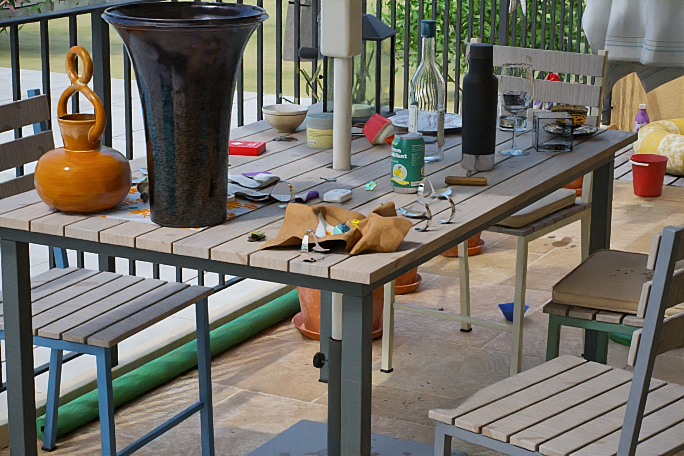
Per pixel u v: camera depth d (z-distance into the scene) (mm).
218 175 2851
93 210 2936
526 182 3245
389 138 3573
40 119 3552
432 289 5103
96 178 2902
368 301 2681
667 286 2428
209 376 3544
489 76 3299
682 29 4624
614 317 3320
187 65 2746
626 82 7544
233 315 4655
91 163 2907
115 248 2883
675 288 2503
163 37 2711
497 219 3155
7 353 3061
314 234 2660
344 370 2708
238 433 3893
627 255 3650
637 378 2483
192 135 2800
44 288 3480
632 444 2517
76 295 3435
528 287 5134
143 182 3076
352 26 3274
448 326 4731
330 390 3483
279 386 4217
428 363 4408
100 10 3918
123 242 2808
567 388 2906
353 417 2720
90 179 2898
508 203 3092
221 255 2716
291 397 4138
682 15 4616
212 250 2722
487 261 5434
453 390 4201
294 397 4138
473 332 4678
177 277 4420
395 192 3147
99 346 3151
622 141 3683
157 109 2795
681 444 2647
